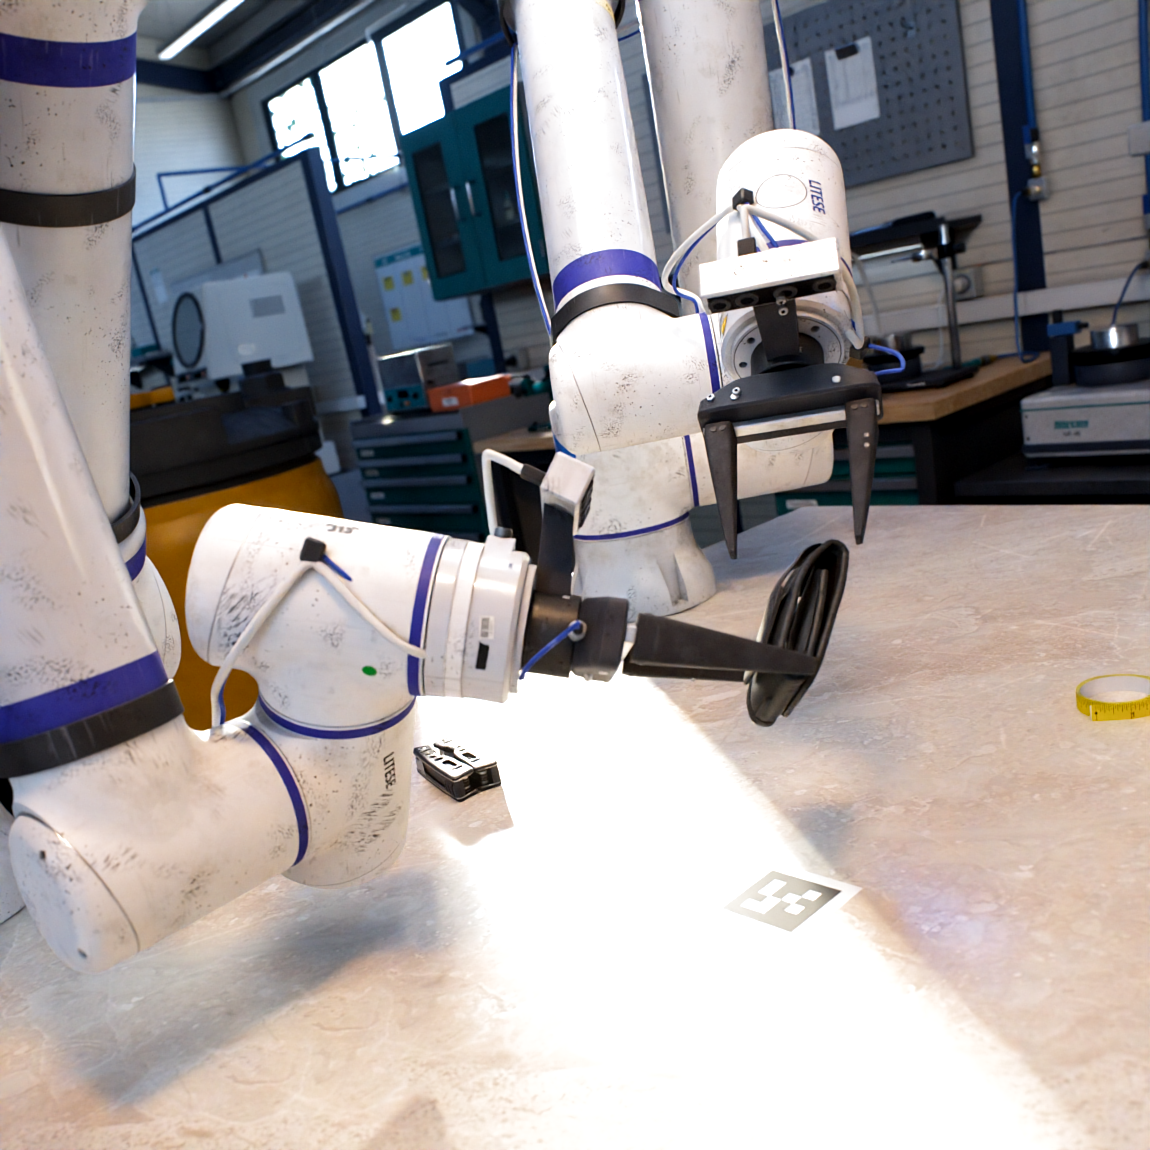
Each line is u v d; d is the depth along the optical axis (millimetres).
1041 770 822
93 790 593
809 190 821
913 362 2685
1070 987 584
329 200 5273
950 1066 547
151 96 10022
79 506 601
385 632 622
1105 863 688
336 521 663
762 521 3859
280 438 2943
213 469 2805
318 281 5454
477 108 3874
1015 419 2728
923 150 3014
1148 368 2311
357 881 742
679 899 747
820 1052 576
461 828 922
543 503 673
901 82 2997
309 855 700
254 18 9603
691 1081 574
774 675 643
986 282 3022
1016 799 788
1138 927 621
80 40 676
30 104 684
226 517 651
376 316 9843
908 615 1224
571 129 1013
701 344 925
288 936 806
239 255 5940
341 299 5356
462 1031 654
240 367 5151
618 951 702
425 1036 657
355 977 734
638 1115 558
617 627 613
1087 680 927
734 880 757
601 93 1026
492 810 944
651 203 3783
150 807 605
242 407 3040
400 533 658
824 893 719
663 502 1399
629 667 709
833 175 847
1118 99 2635
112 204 757
